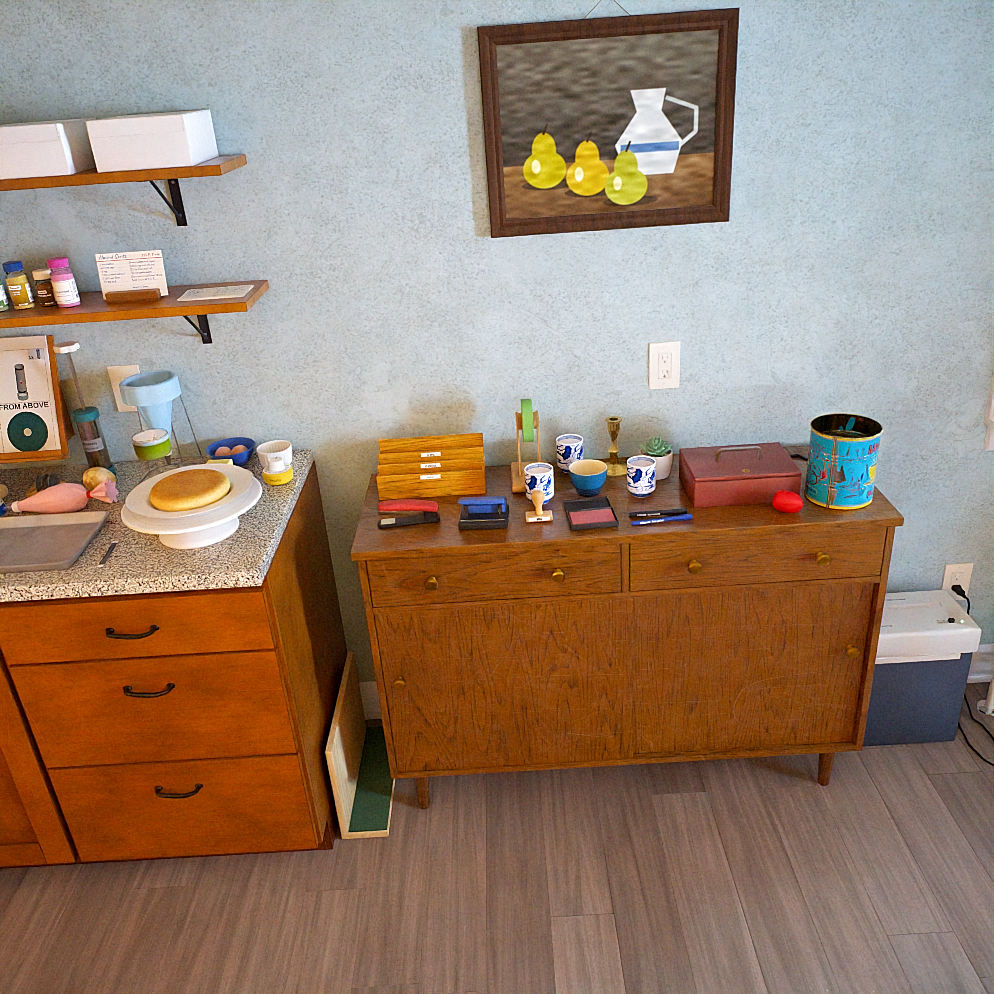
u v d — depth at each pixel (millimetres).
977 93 2029
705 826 2307
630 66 1984
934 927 2006
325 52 1974
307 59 1980
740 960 1965
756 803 2365
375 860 2278
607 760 2310
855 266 2198
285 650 1980
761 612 2139
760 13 1952
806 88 2019
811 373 2318
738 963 1959
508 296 2219
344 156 2070
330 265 2179
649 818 2343
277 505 2088
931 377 2327
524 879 2196
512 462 2349
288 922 2129
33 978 2039
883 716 2478
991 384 2336
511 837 2317
